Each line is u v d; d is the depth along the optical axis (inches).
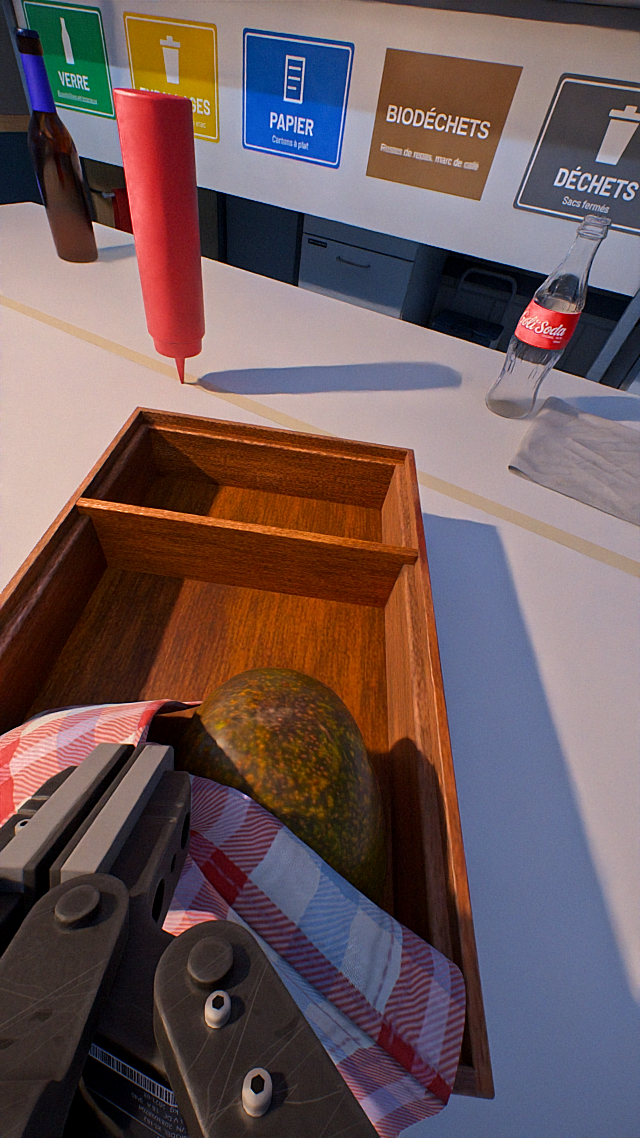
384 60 33.88
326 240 72.11
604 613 11.89
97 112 46.54
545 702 9.88
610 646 11.16
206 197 78.69
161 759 3.55
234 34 37.19
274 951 3.56
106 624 9.25
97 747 3.67
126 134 11.69
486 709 9.60
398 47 33.09
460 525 13.70
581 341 84.41
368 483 12.12
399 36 32.72
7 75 54.34
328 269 74.78
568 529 14.17
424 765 6.44
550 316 15.78
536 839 7.98
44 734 4.76
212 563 9.78
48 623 8.09
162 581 10.17
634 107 29.59
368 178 38.98
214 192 79.83
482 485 15.29
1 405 15.27
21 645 7.36
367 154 37.96
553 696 10.00
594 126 30.93
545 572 12.71
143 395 16.77
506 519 14.15
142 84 42.85
